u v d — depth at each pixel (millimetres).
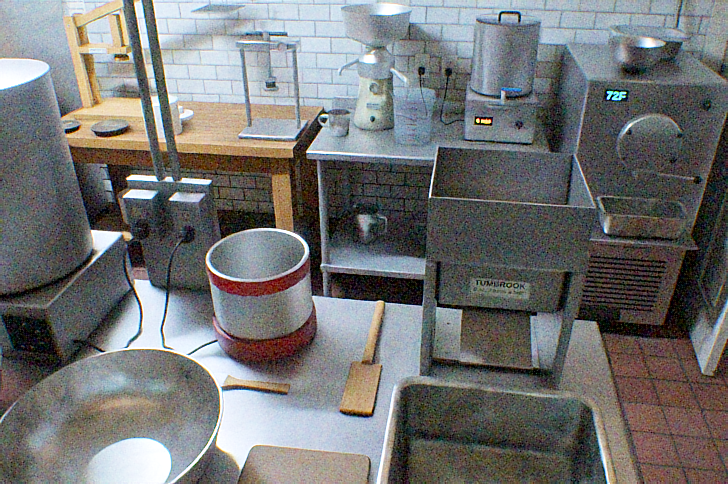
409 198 3209
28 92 1061
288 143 2554
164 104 1225
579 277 961
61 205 1181
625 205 2291
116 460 1006
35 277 1175
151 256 1427
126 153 2683
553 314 1095
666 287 2497
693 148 2188
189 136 2638
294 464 979
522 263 976
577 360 1228
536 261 970
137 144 2608
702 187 2256
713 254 2504
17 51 2673
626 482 966
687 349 2587
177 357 1067
